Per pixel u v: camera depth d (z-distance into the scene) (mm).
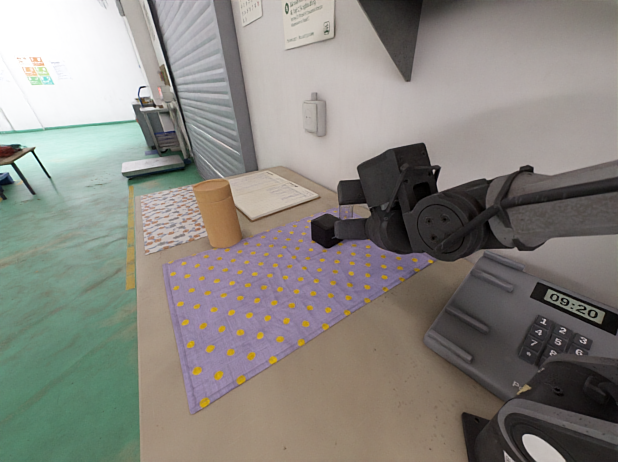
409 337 383
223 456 267
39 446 875
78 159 4553
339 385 326
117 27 8169
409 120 569
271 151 1303
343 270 521
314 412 300
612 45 304
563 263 413
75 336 1263
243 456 267
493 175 459
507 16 375
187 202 856
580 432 147
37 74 7664
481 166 472
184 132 4184
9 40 7120
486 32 402
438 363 346
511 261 403
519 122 403
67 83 8089
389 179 248
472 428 277
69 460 839
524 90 385
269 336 390
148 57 4080
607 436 136
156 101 4382
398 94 571
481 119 447
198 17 1511
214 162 2409
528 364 309
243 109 1370
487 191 174
